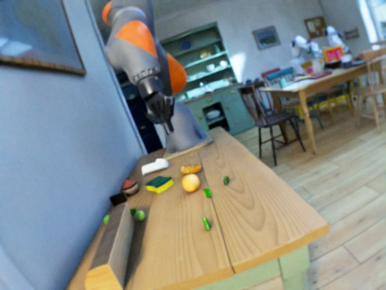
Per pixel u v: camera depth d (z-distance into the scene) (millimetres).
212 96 3974
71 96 820
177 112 1122
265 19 4138
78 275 429
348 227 1133
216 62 4264
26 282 299
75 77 906
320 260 1023
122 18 700
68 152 677
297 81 2386
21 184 421
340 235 1111
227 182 624
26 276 323
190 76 4145
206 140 1151
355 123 2467
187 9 3990
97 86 1158
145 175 1003
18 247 340
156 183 767
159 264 399
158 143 4160
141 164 1230
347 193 1420
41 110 591
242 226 425
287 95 2324
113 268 347
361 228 1068
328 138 2421
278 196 473
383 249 848
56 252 445
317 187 1667
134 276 384
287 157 2418
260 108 2205
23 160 454
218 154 907
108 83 1378
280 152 2623
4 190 363
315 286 887
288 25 4182
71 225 550
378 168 1477
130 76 645
